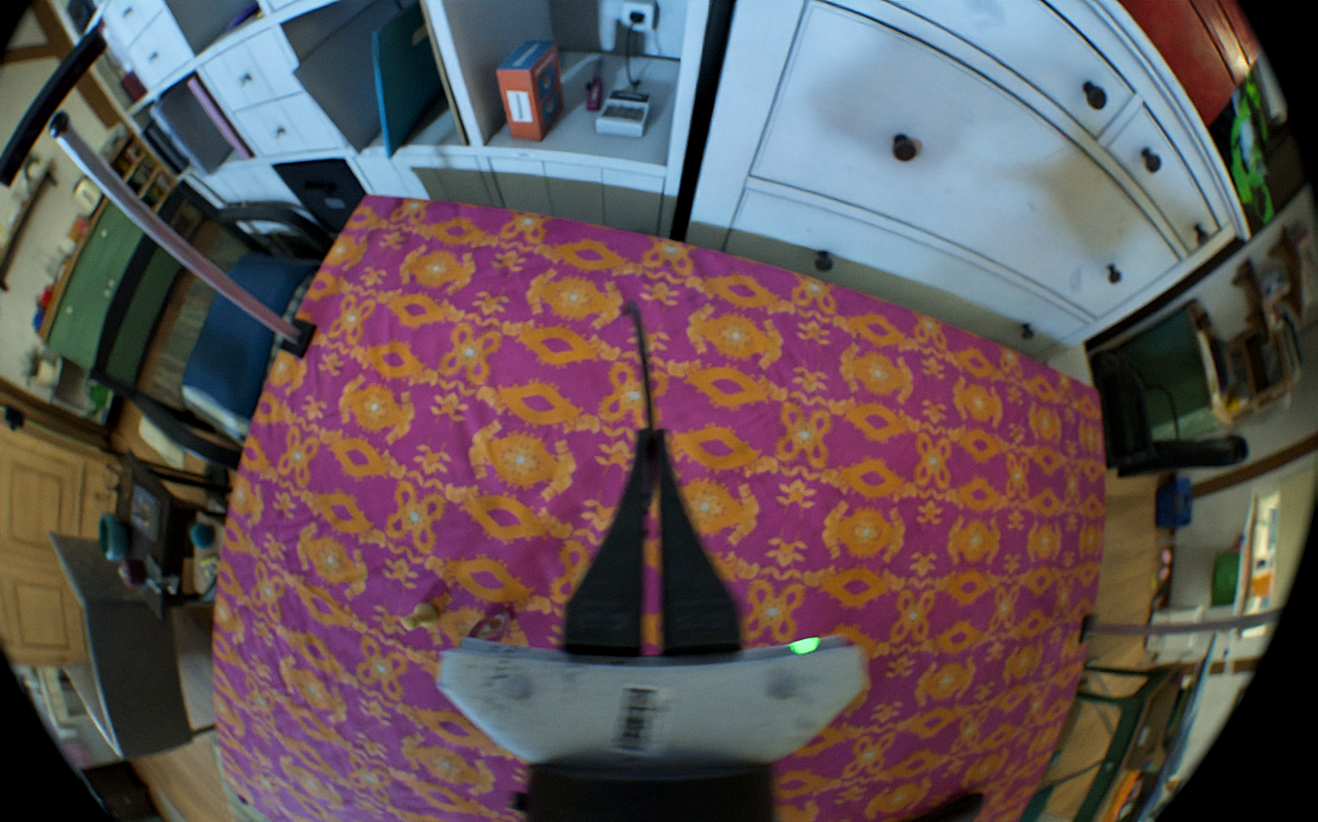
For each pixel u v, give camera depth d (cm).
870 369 51.9
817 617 39.3
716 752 5.4
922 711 32.1
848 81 33.9
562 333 52.3
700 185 55.3
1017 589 38.0
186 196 68.8
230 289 34.5
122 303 51.0
